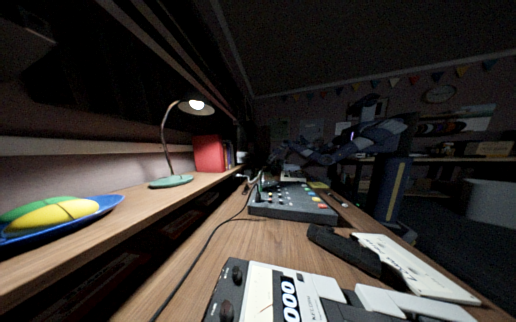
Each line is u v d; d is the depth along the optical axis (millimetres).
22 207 126
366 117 678
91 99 232
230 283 124
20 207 126
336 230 244
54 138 200
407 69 1394
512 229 853
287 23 844
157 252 205
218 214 321
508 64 1201
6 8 77
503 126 1303
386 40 1008
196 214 314
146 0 78
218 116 735
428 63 1313
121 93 278
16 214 120
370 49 1096
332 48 1071
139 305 134
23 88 175
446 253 684
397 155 626
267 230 251
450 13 815
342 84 1633
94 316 126
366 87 1566
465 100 1340
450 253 683
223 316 94
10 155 164
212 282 155
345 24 865
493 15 837
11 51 99
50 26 92
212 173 433
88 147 222
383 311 99
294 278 127
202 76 145
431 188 1351
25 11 81
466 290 138
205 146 430
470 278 554
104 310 131
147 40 83
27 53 101
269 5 735
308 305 105
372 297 109
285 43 1004
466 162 1326
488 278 552
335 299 108
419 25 890
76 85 206
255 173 850
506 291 502
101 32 239
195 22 457
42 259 94
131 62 279
